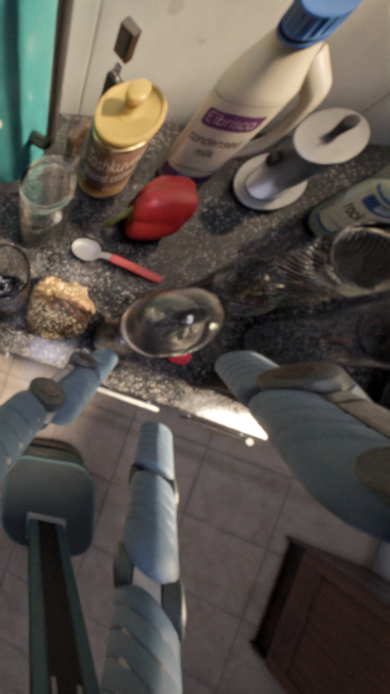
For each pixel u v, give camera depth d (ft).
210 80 0.861
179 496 3.219
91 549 3.401
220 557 3.078
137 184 1.009
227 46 0.771
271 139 0.739
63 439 3.581
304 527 2.922
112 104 0.783
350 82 0.758
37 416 0.194
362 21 0.649
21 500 2.839
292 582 2.816
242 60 0.620
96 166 0.898
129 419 3.410
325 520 2.885
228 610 3.024
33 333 1.060
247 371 0.219
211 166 0.849
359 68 0.726
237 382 0.219
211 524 3.122
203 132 0.765
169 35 0.790
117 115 0.774
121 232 1.010
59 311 0.910
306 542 2.908
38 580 1.968
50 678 1.364
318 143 0.707
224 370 0.257
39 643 1.530
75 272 1.039
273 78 0.600
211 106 0.706
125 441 3.402
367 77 0.737
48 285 0.967
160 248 0.974
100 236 1.027
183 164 0.881
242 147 0.797
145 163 1.008
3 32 0.570
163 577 0.186
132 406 3.414
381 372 0.803
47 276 1.064
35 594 1.848
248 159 0.929
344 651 2.245
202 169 0.868
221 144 0.772
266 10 0.683
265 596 2.956
